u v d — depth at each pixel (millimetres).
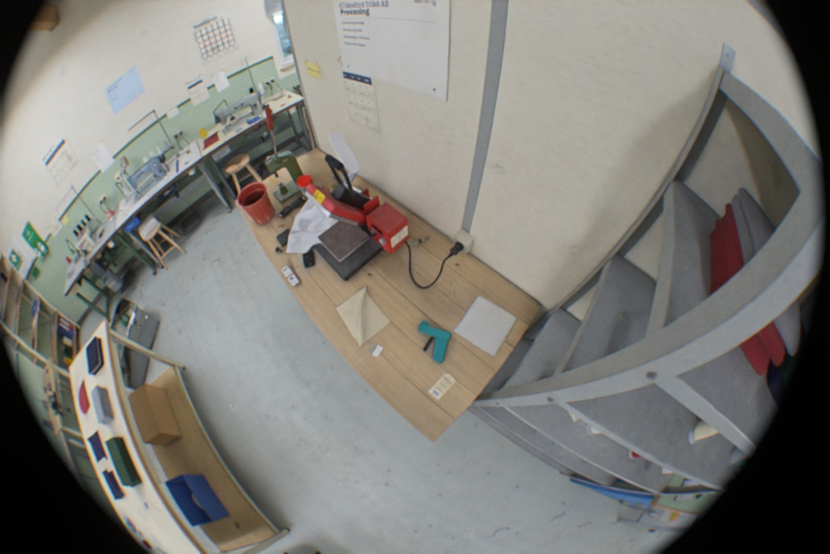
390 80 767
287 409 1289
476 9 439
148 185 1726
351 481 990
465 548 596
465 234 967
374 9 610
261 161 3015
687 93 222
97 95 981
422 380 724
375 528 749
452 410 652
